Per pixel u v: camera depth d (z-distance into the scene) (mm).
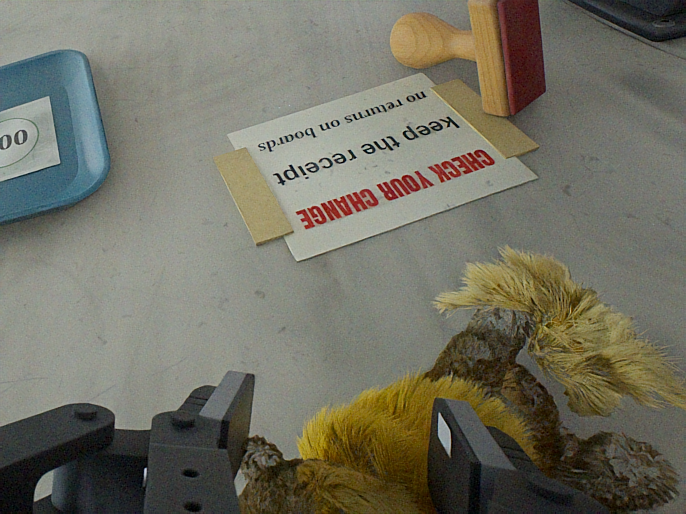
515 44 217
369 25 325
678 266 169
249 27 364
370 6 339
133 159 305
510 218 202
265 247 237
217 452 78
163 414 105
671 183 190
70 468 98
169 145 304
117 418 202
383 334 189
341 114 277
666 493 114
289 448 173
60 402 214
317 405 180
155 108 332
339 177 249
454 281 193
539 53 223
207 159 287
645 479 136
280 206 249
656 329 158
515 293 140
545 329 137
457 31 249
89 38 417
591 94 232
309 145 270
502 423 126
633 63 237
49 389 220
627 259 176
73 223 284
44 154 325
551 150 218
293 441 174
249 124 296
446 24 256
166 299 234
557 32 268
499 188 213
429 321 186
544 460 134
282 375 193
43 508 100
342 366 187
